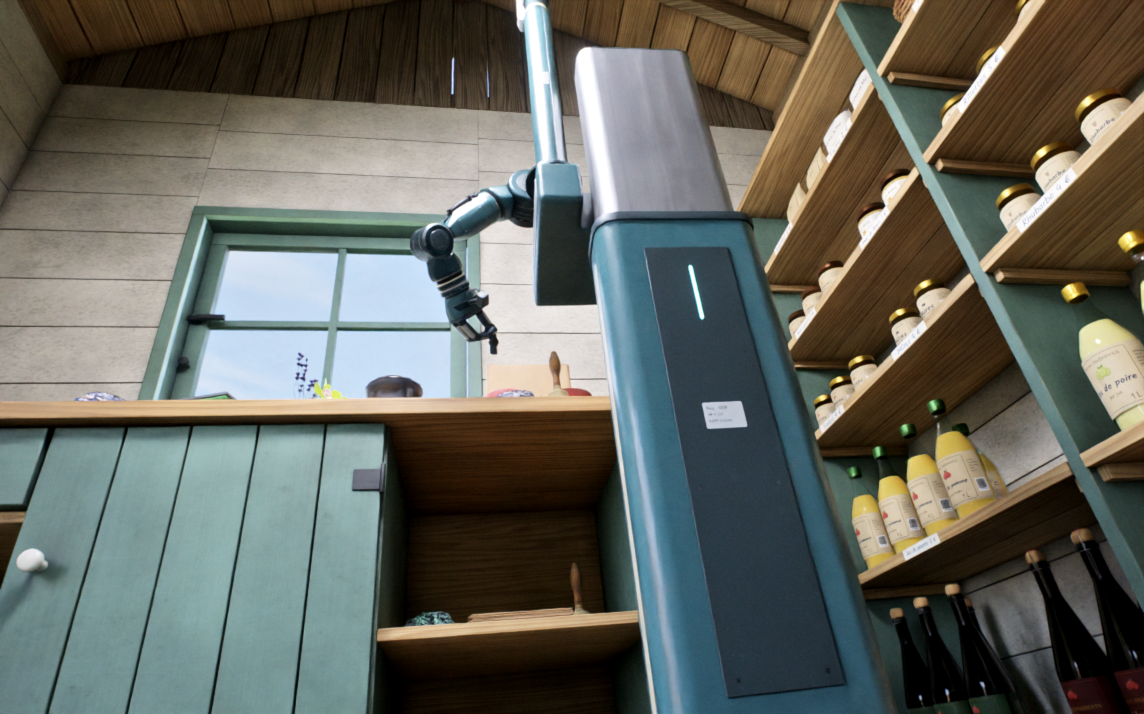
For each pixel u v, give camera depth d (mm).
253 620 1010
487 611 1572
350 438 1193
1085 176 1045
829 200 1892
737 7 2563
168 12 2405
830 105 2003
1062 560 1442
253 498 1108
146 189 2094
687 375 755
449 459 1398
